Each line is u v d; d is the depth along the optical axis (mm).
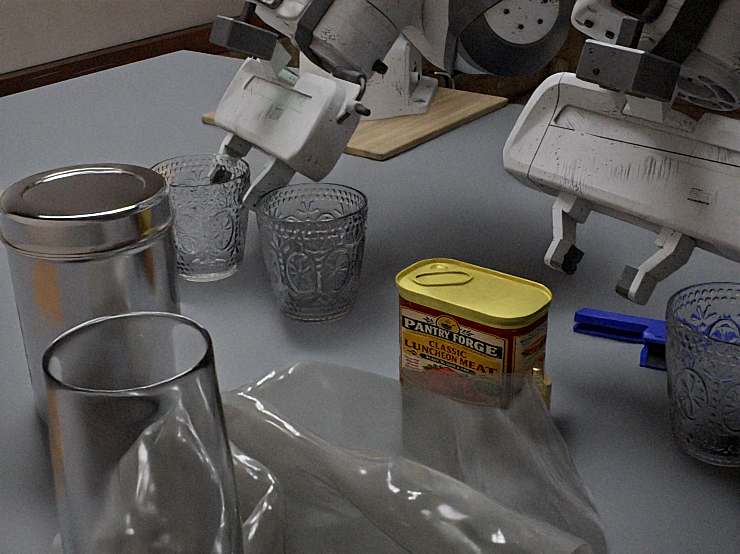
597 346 757
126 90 1466
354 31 831
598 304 820
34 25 2432
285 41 3170
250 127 865
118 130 1284
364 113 761
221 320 805
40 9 2435
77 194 632
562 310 812
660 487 600
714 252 605
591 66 581
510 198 1042
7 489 608
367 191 1067
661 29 601
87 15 2553
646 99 605
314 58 867
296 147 782
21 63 2428
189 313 817
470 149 1190
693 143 606
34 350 643
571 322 793
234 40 812
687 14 592
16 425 671
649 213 607
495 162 1146
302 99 822
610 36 637
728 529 564
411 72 1306
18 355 758
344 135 795
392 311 815
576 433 654
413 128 1234
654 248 921
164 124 1305
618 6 602
